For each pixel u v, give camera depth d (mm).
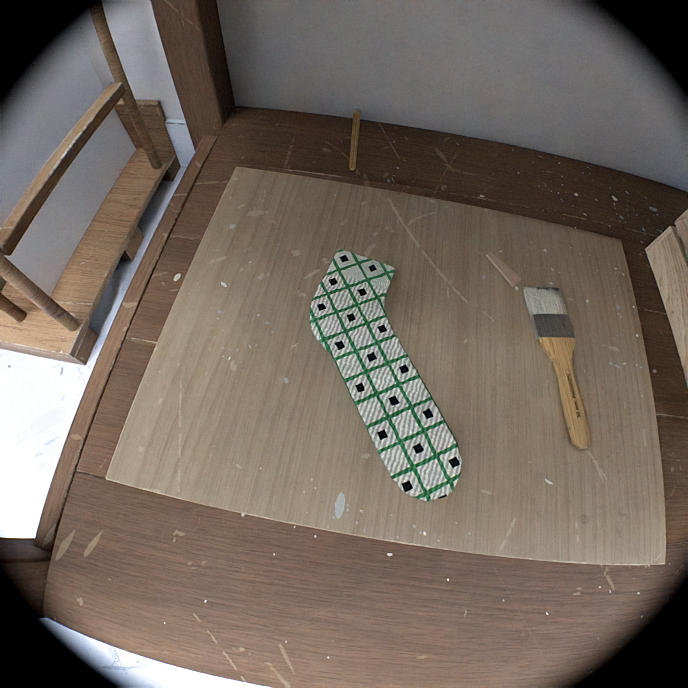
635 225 552
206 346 405
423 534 336
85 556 315
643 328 466
